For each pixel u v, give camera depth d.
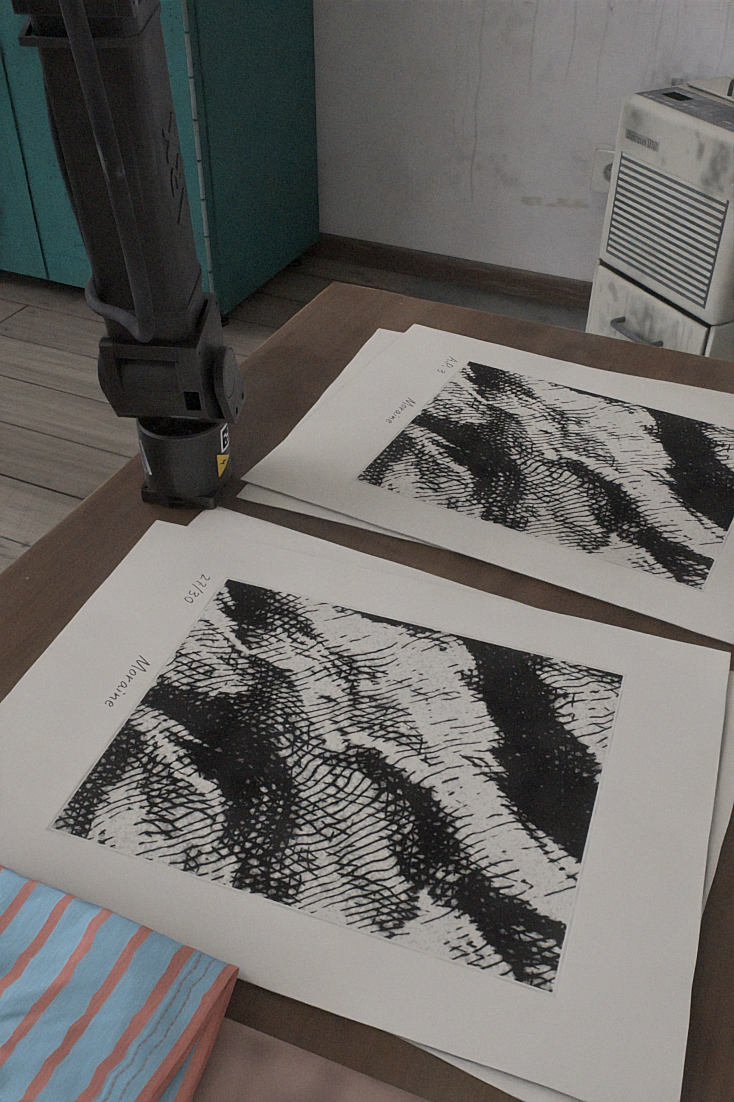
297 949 0.455
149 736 0.550
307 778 0.528
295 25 2.154
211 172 2.017
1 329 2.259
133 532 0.693
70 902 0.446
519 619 0.623
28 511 1.741
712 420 0.801
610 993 0.440
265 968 0.448
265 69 2.093
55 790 0.522
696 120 1.672
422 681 0.582
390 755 0.540
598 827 0.506
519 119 2.182
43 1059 0.402
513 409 0.813
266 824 0.506
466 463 0.753
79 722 0.557
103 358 0.613
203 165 1.985
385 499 0.718
